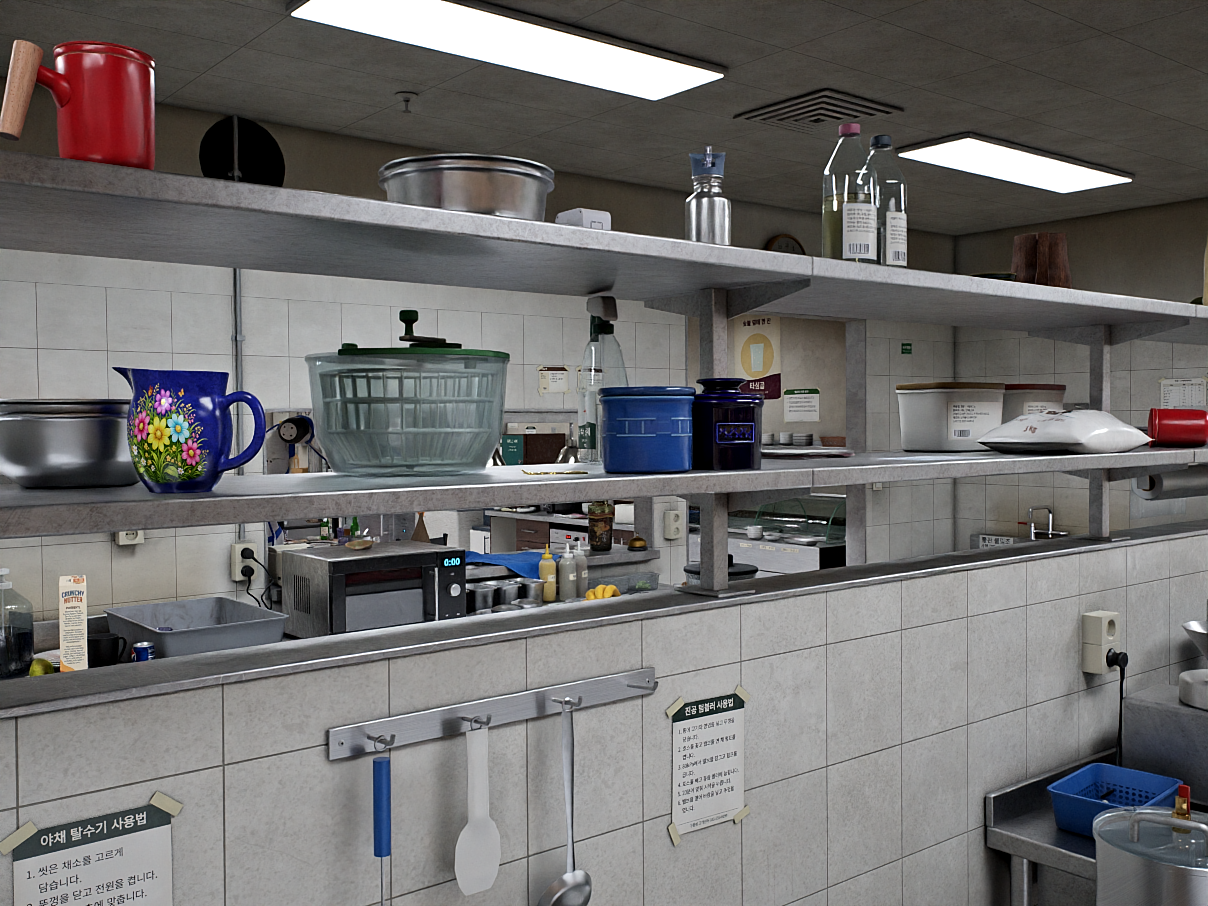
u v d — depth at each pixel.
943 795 2.059
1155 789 2.200
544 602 4.479
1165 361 5.534
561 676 1.508
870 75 3.406
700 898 1.678
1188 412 2.473
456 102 3.654
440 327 4.324
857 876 1.908
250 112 3.762
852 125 2.089
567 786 1.468
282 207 1.106
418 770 1.374
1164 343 5.536
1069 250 5.899
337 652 1.323
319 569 3.587
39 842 1.109
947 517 6.425
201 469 1.115
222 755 1.222
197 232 1.204
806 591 1.809
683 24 2.953
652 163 4.536
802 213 5.608
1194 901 1.489
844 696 1.879
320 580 3.583
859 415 5.968
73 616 2.930
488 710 1.429
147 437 1.097
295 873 1.277
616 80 3.342
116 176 1.010
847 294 1.844
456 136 4.087
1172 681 2.614
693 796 1.663
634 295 1.833
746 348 7.697
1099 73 3.418
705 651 1.675
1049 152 4.421
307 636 3.668
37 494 1.122
